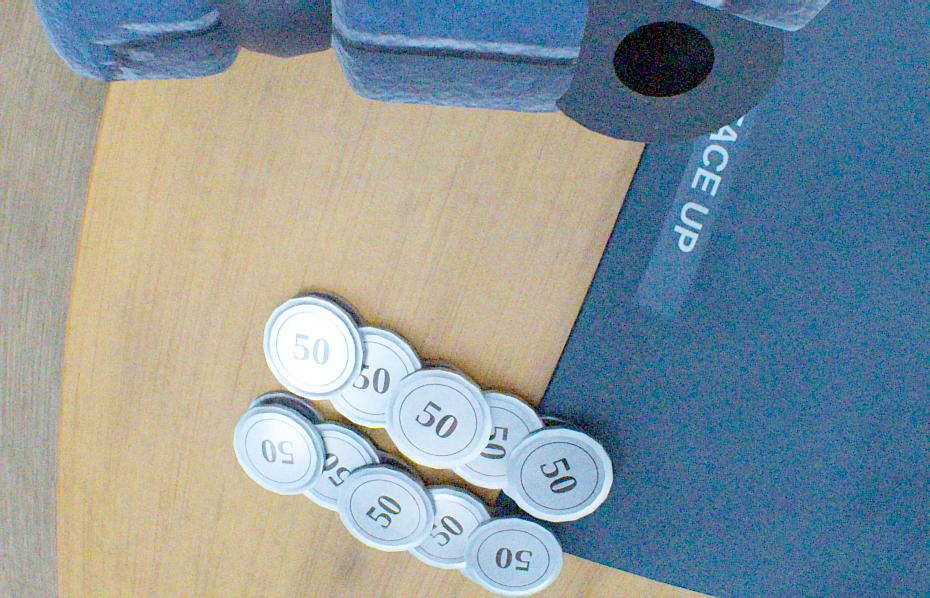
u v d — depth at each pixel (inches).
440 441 7.13
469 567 7.47
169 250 7.42
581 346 6.91
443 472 7.64
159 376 7.87
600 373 6.95
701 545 7.32
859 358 6.50
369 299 7.22
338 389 7.18
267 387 7.68
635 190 6.43
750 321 6.59
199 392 7.84
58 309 50.13
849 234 6.19
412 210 6.91
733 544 7.27
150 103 7.00
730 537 7.25
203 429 7.97
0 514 58.36
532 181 6.67
